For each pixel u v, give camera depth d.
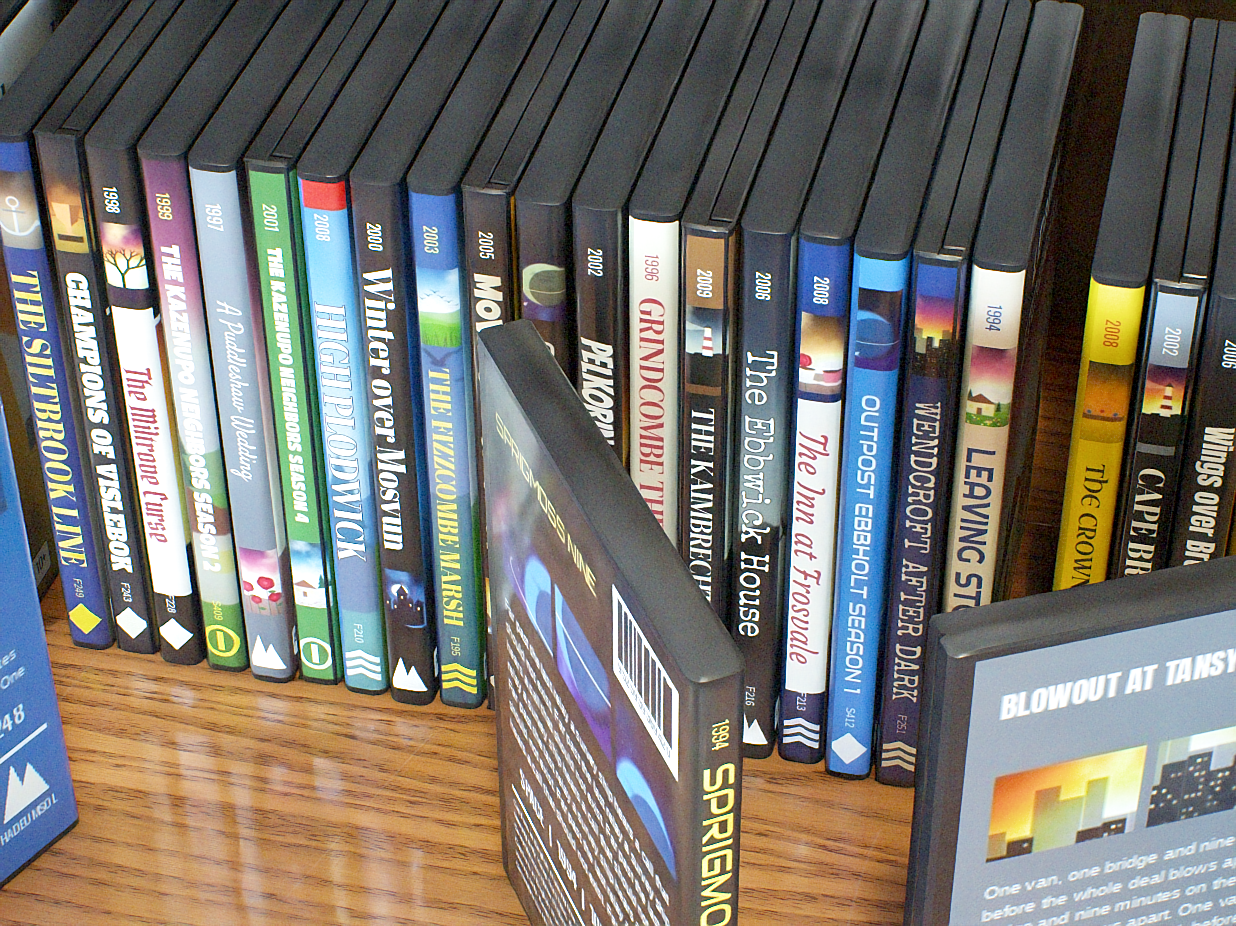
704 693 0.576
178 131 0.743
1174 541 0.735
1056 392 0.962
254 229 0.746
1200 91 0.755
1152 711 0.607
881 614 0.777
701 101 0.753
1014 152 0.732
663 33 0.782
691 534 0.771
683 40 0.779
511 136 0.741
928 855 0.619
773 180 0.722
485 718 0.838
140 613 0.850
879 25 0.784
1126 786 0.621
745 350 0.730
